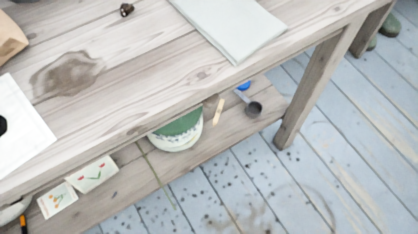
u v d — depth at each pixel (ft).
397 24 5.078
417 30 5.262
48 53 1.732
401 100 4.657
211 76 1.647
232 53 1.672
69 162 1.460
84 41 1.767
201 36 1.771
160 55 1.715
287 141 4.049
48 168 1.431
